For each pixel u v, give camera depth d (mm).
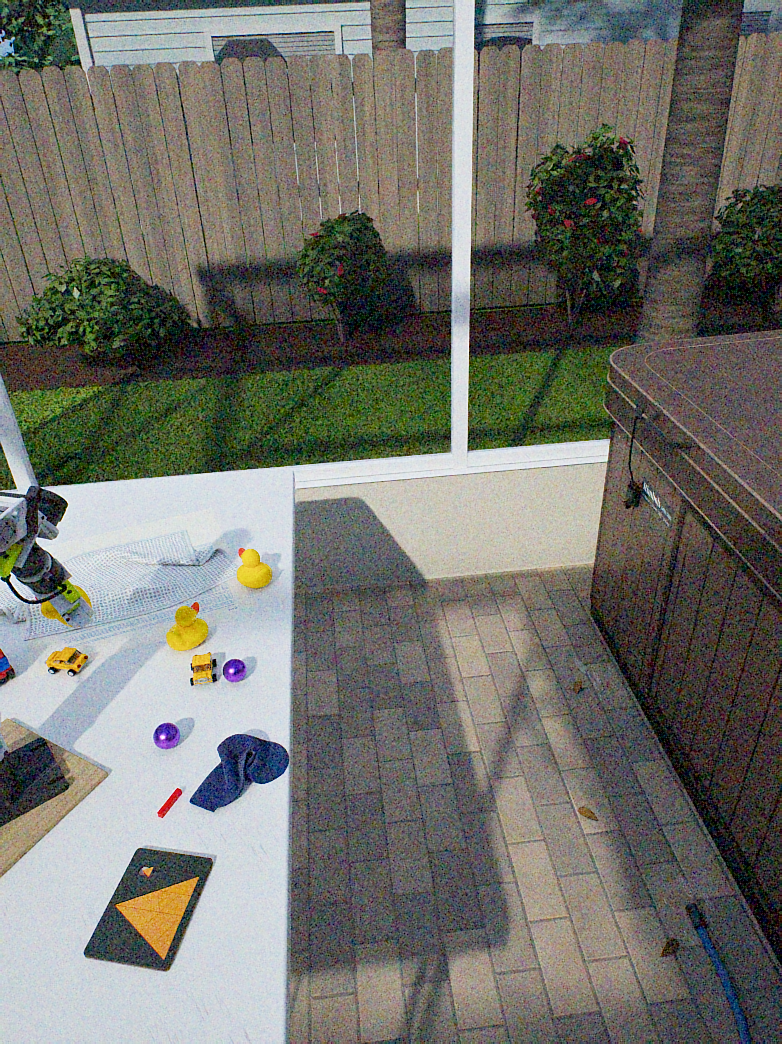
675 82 3674
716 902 1688
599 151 4510
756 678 1545
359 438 3892
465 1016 1507
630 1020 1487
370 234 4821
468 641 2495
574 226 4764
